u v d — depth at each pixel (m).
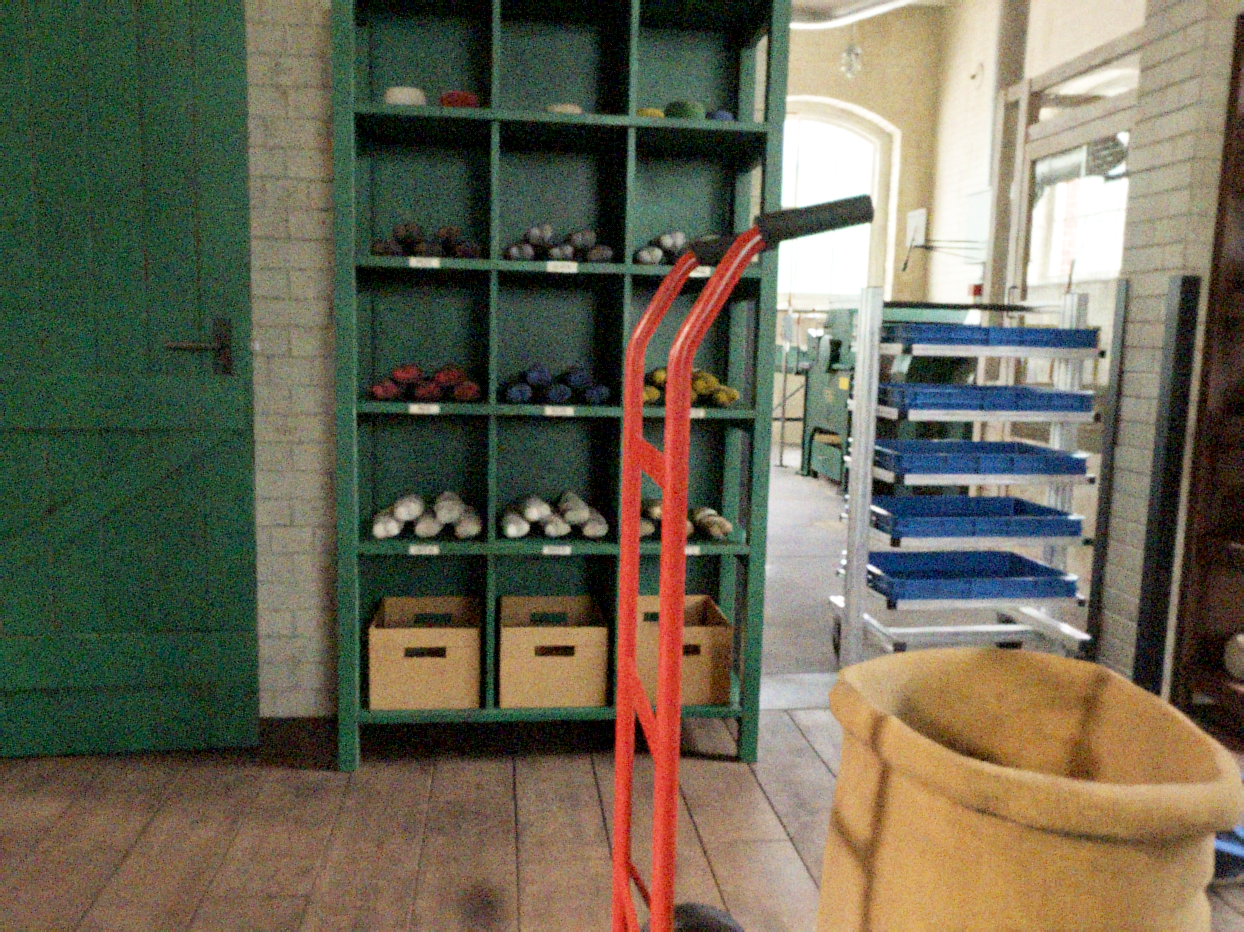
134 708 2.520
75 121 2.331
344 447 2.368
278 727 2.727
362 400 2.434
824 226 1.034
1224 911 1.965
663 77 2.675
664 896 1.109
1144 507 3.068
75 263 2.369
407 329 2.688
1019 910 1.126
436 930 1.834
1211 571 3.025
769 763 2.577
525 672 2.514
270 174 2.614
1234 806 1.113
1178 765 1.262
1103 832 1.088
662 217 2.721
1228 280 2.879
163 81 2.349
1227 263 2.872
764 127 2.376
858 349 3.132
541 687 2.523
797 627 3.772
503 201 2.672
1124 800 1.085
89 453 2.427
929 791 1.190
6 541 2.424
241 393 2.447
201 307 2.425
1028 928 1.124
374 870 2.028
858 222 1.039
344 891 1.951
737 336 2.751
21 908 1.873
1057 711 1.486
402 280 2.671
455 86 2.623
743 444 2.831
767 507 2.494
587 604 2.813
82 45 2.315
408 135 2.537
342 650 2.428
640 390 1.391
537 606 2.799
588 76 2.655
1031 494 4.718
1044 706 1.506
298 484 2.722
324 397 2.700
